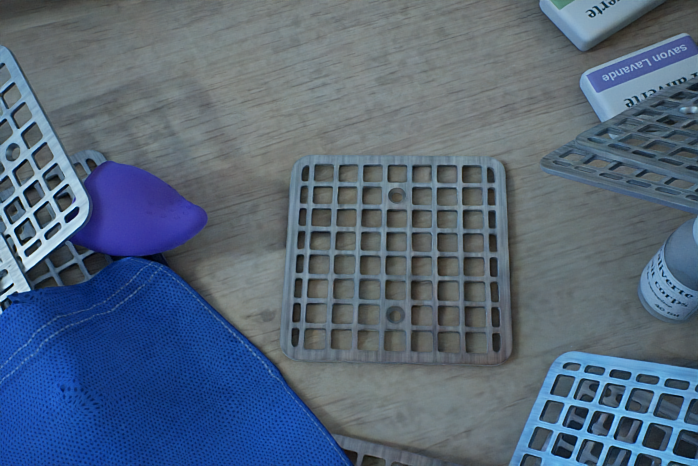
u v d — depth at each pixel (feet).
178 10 1.585
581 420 1.216
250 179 1.439
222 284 1.366
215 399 1.276
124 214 1.263
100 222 1.267
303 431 1.249
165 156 1.464
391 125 1.468
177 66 1.537
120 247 1.288
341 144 1.458
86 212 1.253
